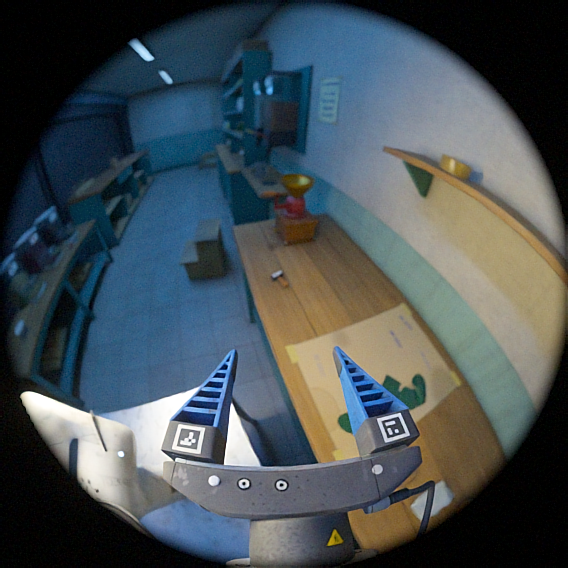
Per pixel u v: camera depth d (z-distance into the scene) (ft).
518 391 1.002
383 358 1.989
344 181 3.298
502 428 1.078
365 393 0.426
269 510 0.192
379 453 0.304
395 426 0.327
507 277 1.195
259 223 3.751
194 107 13.848
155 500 0.528
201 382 4.403
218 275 6.838
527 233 0.645
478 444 1.131
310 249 3.248
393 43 1.158
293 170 5.087
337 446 1.392
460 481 0.904
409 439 0.300
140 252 7.759
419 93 1.362
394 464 0.245
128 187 10.679
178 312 5.775
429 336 2.168
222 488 0.221
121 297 5.988
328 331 2.224
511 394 1.081
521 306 1.064
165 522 0.697
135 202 10.918
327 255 3.162
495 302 1.355
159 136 14.482
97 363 4.221
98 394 3.622
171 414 1.412
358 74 1.959
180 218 9.790
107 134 9.042
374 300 2.561
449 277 1.889
